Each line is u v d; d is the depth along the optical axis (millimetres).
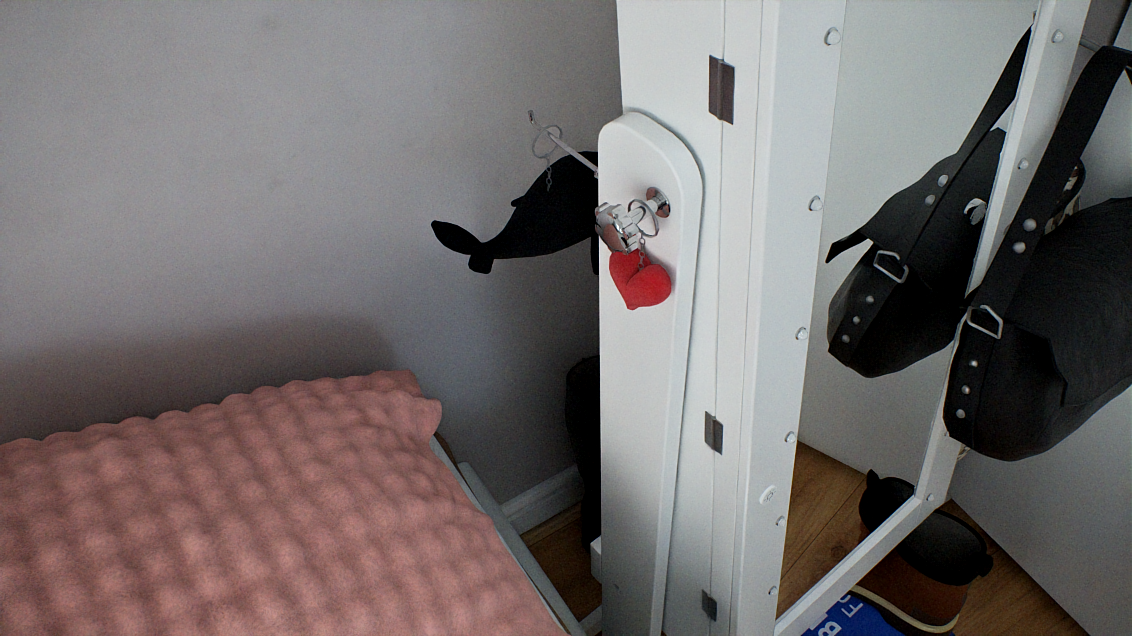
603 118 1098
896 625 1332
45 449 748
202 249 922
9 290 840
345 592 736
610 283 763
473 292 1165
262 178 908
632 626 1139
